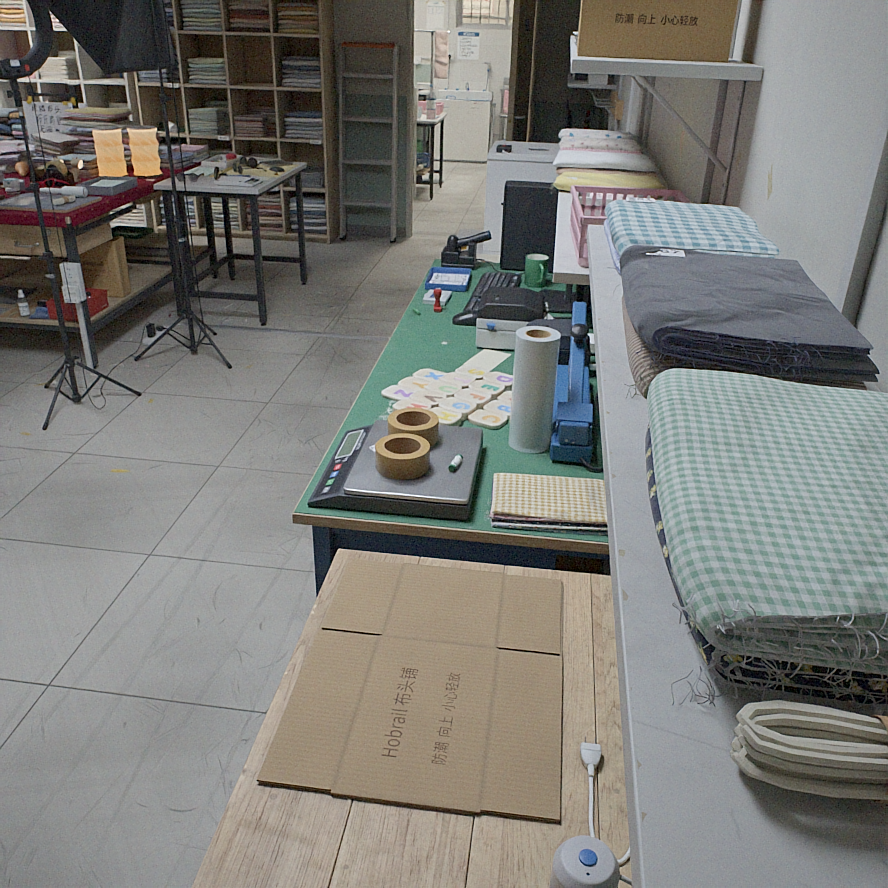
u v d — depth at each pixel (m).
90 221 3.937
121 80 6.059
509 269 2.970
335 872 0.912
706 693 0.341
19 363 4.083
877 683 0.339
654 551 0.436
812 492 0.388
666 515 0.381
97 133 4.295
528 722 1.106
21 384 3.861
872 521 0.367
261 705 2.126
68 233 3.723
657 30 1.170
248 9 5.671
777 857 0.277
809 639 0.322
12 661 2.239
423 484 1.523
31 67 3.088
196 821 1.816
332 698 1.135
